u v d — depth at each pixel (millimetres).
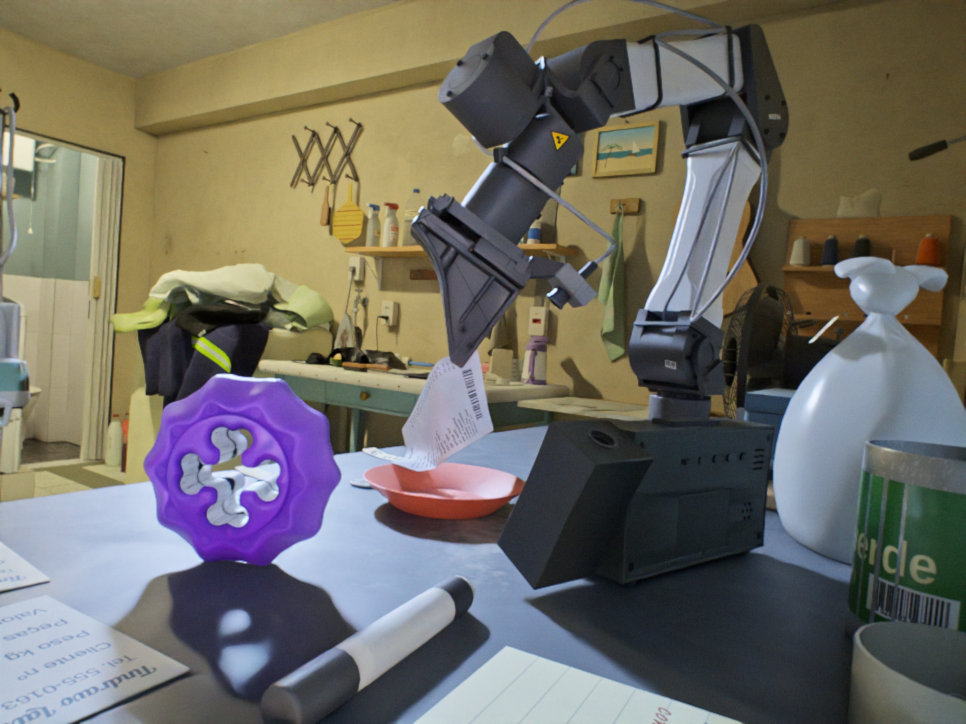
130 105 4349
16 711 202
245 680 232
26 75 3841
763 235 2340
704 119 714
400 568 355
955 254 2027
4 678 220
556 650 273
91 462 4322
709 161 692
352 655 226
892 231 2107
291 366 2759
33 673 224
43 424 4850
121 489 469
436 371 544
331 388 2716
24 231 4789
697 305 634
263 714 203
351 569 348
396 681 239
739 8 2301
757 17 2352
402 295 3271
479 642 275
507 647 257
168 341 2925
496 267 513
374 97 3393
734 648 288
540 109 524
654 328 676
